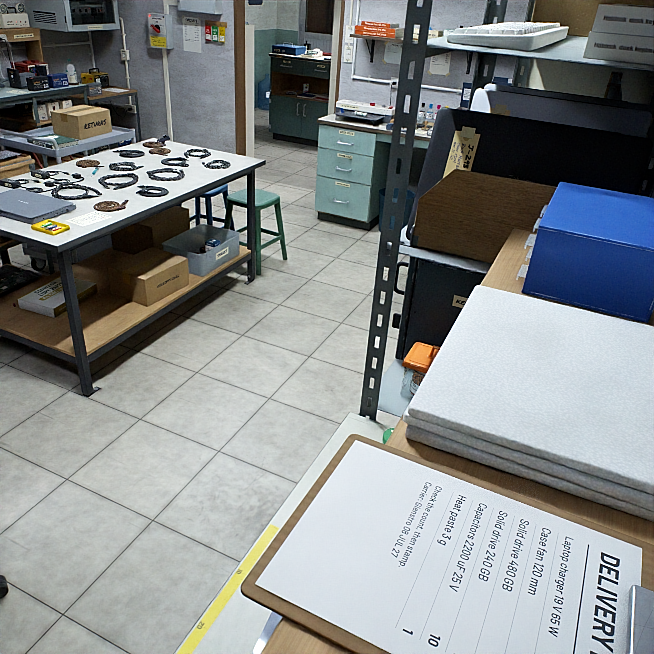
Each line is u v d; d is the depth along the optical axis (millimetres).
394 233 1049
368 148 4199
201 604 1791
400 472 440
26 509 2059
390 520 400
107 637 1686
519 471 445
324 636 328
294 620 335
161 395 2653
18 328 2661
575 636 336
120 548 1945
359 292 3650
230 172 3101
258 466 2308
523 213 980
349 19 4503
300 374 2859
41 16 4886
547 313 617
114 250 3448
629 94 1791
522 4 3972
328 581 357
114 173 2964
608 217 718
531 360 536
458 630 335
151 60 5426
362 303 3528
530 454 439
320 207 4579
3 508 2057
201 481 2222
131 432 2431
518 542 391
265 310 3382
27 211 2364
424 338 1340
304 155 6373
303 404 2660
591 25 1306
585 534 400
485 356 537
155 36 5201
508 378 509
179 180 2931
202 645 809
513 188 969
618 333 590
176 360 2897
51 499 2104
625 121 1190
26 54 5040
